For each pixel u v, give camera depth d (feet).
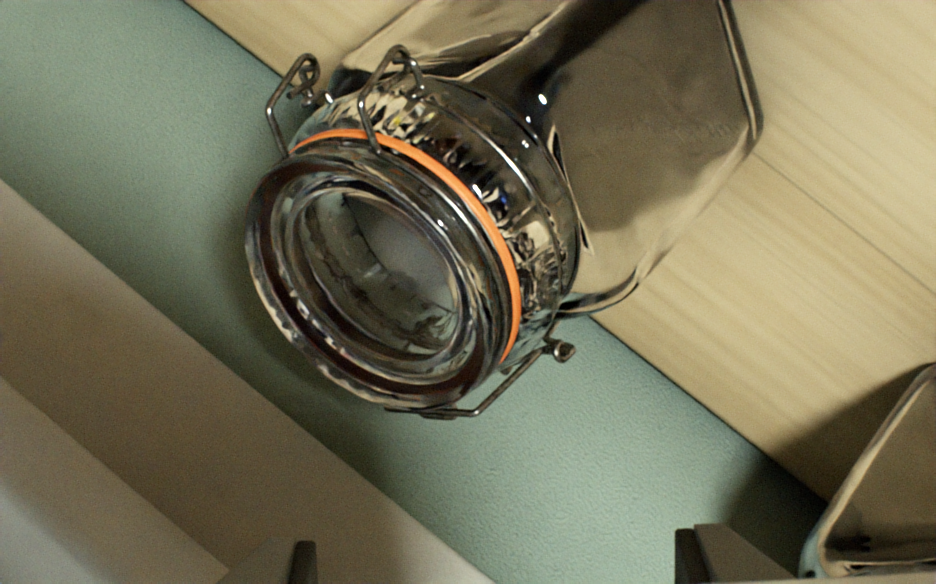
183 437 1.390
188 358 1.434
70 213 1.532
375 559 1.385
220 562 1.243
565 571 1.492
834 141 1.408
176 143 1.618
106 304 1.437
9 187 1.473
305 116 1.691
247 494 1.380
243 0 1.664
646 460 1.590
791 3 1.362
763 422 1.603
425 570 1.395
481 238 1.143
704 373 1.609
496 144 1.171
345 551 1.380
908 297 1.448
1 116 1.567
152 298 1.510
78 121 1.594
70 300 1.427
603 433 1.591
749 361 1.574
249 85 1.690
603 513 1.540
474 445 1.536
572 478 1.551
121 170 1.579
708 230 1.522
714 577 0.583
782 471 1.636
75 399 1.376
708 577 0.596
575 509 1.532
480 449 1.535
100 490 1.234
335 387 1.522
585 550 1.511
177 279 1.531
